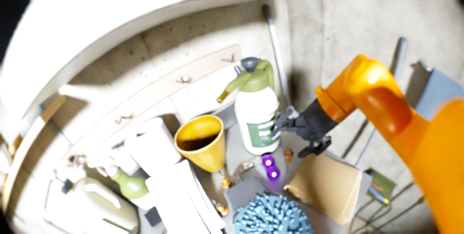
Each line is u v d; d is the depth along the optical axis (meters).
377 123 0.169
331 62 0.579
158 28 0.312
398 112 0.137
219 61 0.478
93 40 0.092
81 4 0.053
